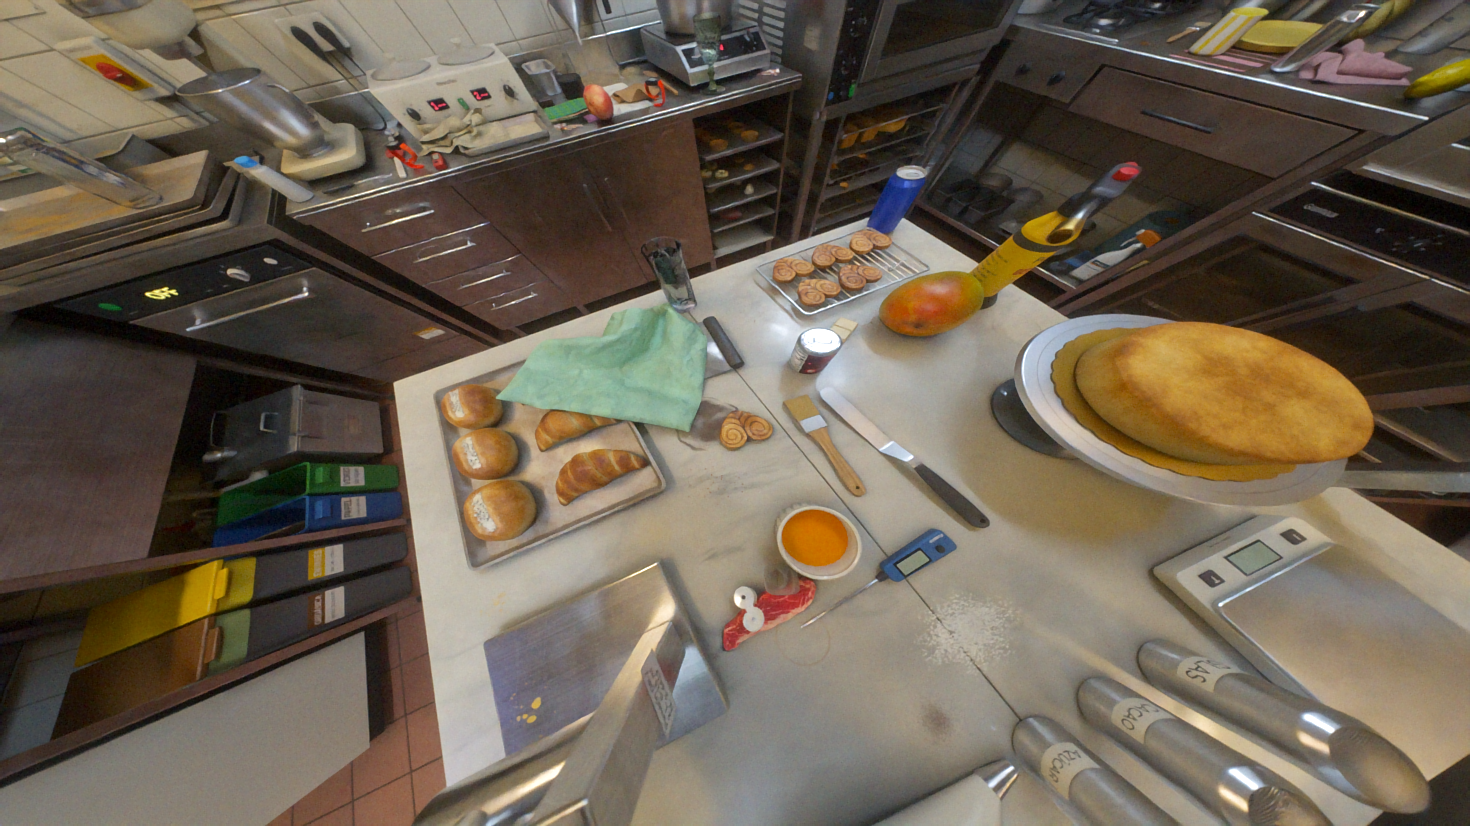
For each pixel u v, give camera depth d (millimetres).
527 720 284
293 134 752
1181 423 237
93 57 712
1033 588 321
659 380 460
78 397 738
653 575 332
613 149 951
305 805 884
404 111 833
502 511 348
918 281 401
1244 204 887
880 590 329
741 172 1275
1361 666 259
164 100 814
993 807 239
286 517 1102
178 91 669
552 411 400
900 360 458
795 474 391
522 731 281
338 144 839
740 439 406
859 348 473
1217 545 315
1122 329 325
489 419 430
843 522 327
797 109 1111
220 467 1051
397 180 816
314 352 1151
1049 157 1486
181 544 1065
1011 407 396
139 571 682
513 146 862
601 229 1189
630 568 355
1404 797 192
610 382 444
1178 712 273
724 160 1327
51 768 553
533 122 917
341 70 891
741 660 310
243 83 661
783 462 399
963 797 244
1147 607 307
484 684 315
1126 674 286
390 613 999
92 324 855
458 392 424
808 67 975
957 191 1694
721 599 335
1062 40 969
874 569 338
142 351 874
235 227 761
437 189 866
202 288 837
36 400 689
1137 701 255
